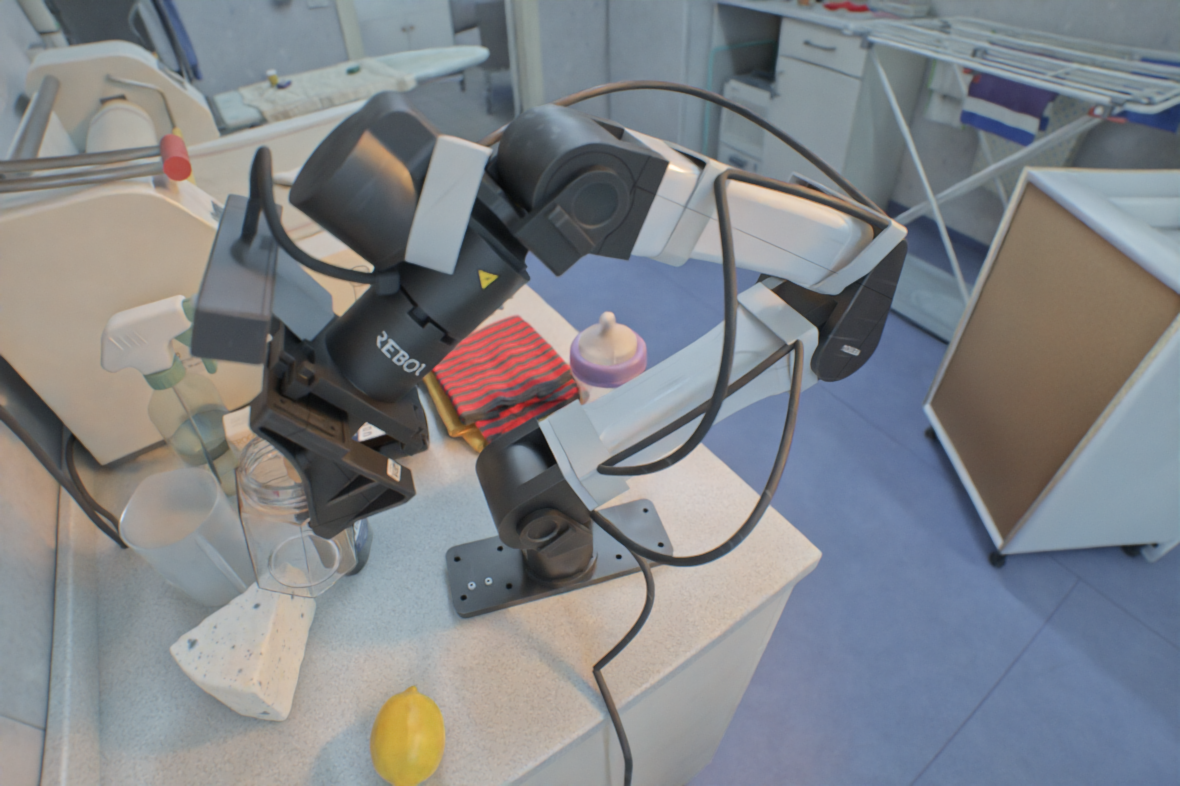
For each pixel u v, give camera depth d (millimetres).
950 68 2082
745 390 451
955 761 1060
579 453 429
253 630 421
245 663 401
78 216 480
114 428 599
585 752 473
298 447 298
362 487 323
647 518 563
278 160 1026
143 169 507
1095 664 1182
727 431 1737
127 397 591
